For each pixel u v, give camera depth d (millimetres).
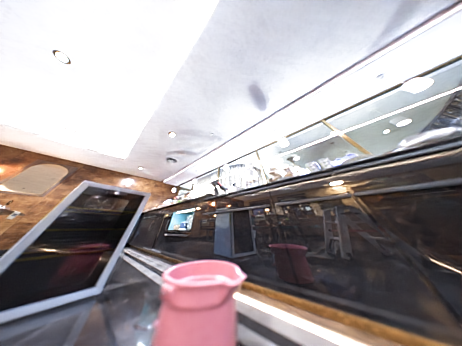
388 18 960
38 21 1071
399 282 412
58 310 565
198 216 1400
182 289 348
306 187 776
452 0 886
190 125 1937
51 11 1023
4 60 1314
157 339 313
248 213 965
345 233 556
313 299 517
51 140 2226
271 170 1629
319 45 1099
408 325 368
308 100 1552
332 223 603
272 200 901
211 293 344
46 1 978
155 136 2159
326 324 465
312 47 1110
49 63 1342
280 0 878
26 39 1171
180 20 1075
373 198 555
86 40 1182
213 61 1196
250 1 881
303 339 405
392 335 396
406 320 374
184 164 3118
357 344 385
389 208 510
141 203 1059
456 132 521
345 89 1432
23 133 2058
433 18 1008
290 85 1406
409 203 483
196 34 1153
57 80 1496
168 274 448
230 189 1646
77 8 1010
